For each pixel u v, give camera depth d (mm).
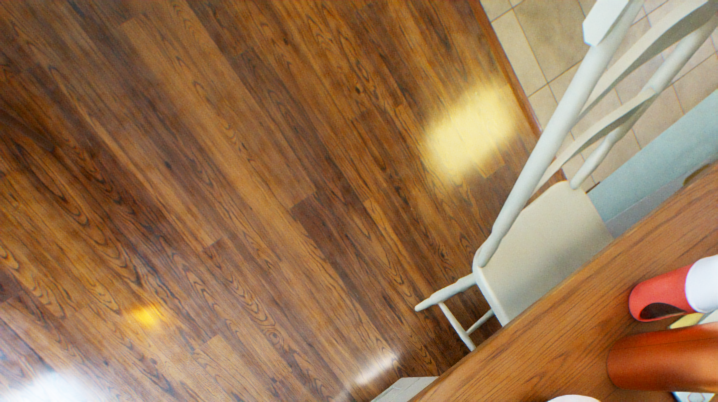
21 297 809
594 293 318
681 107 1164
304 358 979
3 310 805
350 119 927
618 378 322
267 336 948
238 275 912
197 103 842
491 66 997
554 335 314
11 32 746
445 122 987
